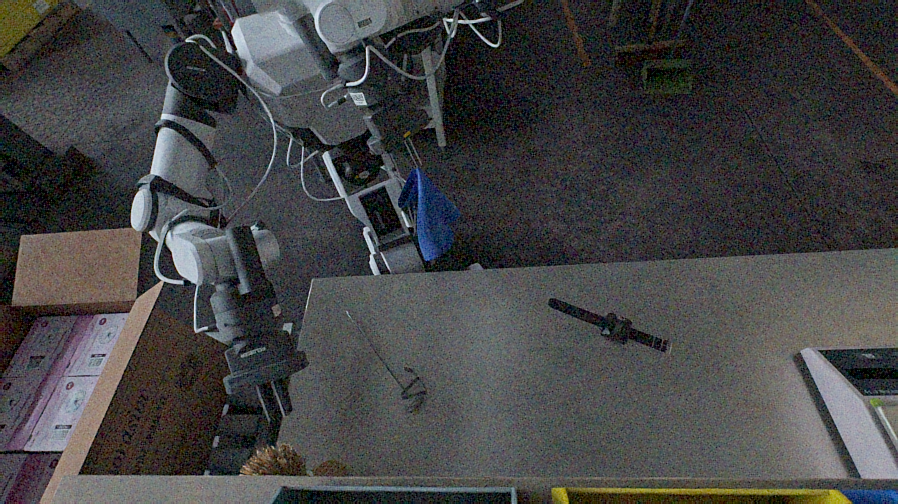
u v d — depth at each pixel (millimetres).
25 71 3426
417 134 2370
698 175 1954
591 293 824
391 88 632
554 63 2580
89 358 774
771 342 729
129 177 2481
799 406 669
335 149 1027
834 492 242
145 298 717
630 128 2183
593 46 2627
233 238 551
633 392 712
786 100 2153
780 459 632
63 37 3702
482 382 753
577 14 2857
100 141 2728
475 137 2295
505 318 817
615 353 752
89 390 737
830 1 2577
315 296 901
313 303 892
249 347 575
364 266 1703
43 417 718
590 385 727
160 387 806
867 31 2376
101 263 792
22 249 819
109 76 3200
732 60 2383
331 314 871
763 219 1779
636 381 721
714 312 771
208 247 556
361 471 696
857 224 1711
